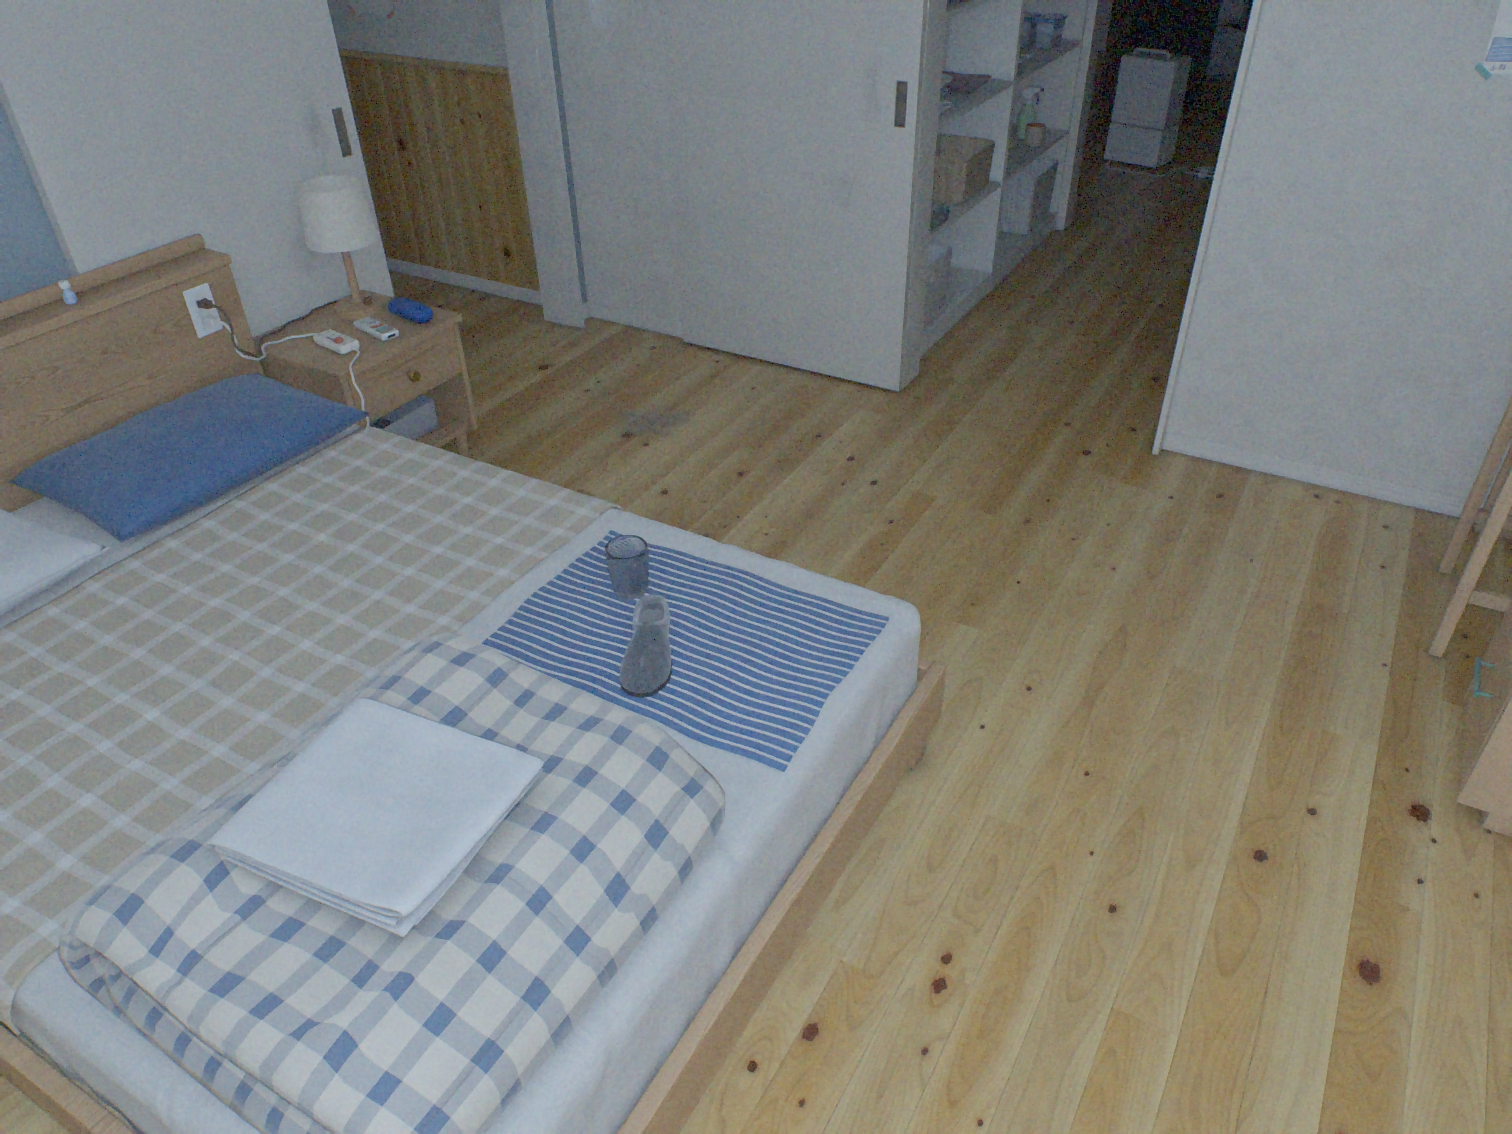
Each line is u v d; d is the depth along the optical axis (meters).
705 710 1.791
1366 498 3.053
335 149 2.961
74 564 2.080
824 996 1.824
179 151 2.586
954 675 2.477
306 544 2.208
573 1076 1.299
